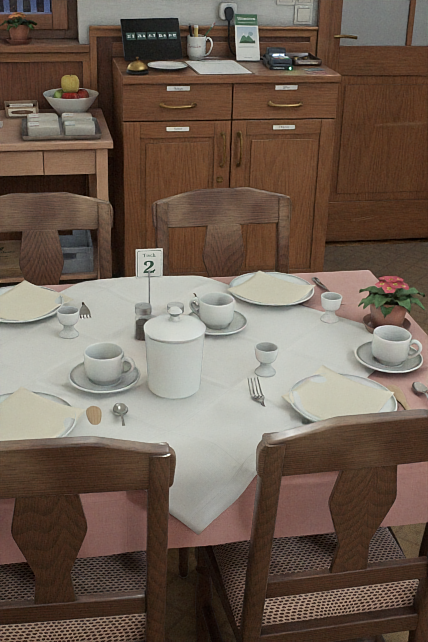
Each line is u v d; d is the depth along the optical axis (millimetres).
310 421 1731
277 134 3738
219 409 1757
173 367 1754
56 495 1384
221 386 1844
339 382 1844
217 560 1824
